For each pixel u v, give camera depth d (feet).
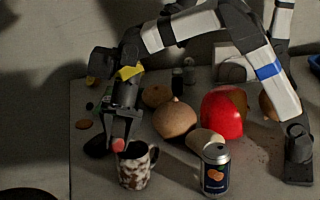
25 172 5.790
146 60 5.265
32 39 4.927
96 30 4.993
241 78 4.957
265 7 5.154
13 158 5.656
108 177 3.731
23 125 5.442
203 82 4.990
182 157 3.918
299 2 5.183
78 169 3.827
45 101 5.328
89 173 3.780
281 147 3.972
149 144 3.621
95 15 4.906
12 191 4.955
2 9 4.705
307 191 3.480
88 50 5.095
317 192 3.463
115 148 3.389
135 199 3.502
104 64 3.530
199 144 3.803
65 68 5.160
